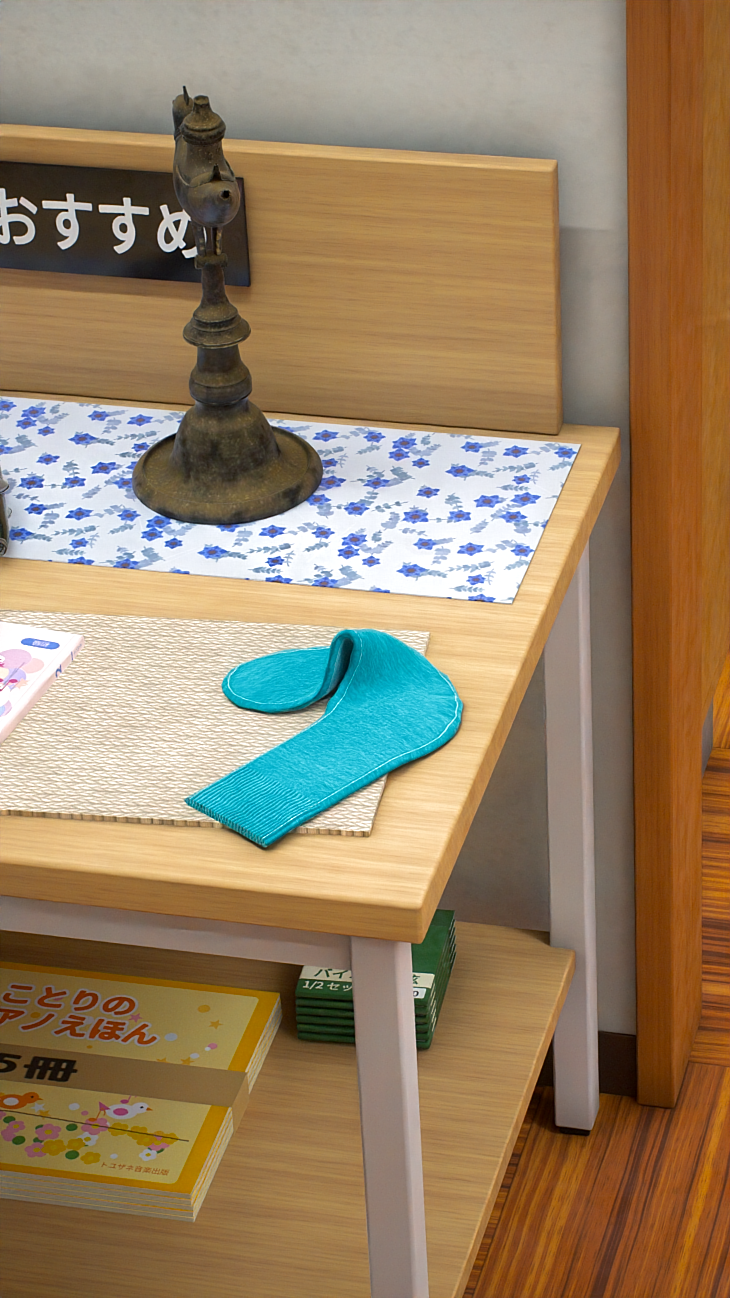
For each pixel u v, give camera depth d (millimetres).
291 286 2515
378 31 2436
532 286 2468
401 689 2235
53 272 2557
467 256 2469
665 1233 2716
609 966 2796
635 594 2601
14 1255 2456
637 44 2382
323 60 2458
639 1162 2787
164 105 2505
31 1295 2421
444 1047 2626
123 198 2507
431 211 2458
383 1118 2172
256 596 2357
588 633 2596
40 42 2504
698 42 2480
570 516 2428
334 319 2520
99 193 2510
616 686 2660
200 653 2292
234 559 2397
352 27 2440
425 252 2475
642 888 2734
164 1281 2426
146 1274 2433
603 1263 2691
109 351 2579
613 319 2504
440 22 2422
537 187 2429
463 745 2196
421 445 2520
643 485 2553
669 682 2633
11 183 2523
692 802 2782
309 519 2438
